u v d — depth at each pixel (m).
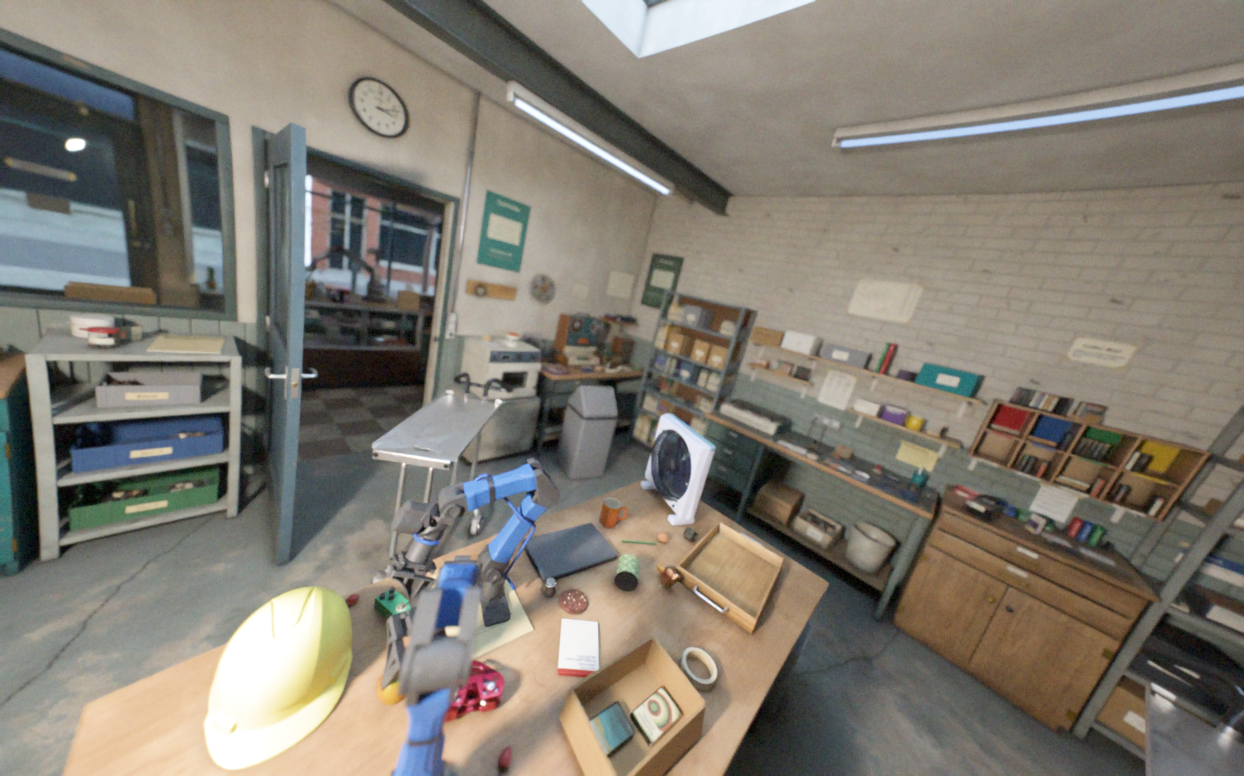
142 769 0.719
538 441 3.573
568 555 1.334
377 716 0.821
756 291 3.653
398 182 2.608
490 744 0.813
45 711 1.401
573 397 3.374
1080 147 1.966
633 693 0.963
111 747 0.740
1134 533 2.293
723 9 1.615
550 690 0.930
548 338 3.960
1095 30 1.351
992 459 2.538
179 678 0.834
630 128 2.683
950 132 1.858
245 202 2.174
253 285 2.294
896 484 2.694
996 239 2.592
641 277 4.607
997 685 2.279
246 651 0.766
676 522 1.680
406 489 2.739
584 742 0.801
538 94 2.115
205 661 0.866
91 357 1.725
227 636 1.651
